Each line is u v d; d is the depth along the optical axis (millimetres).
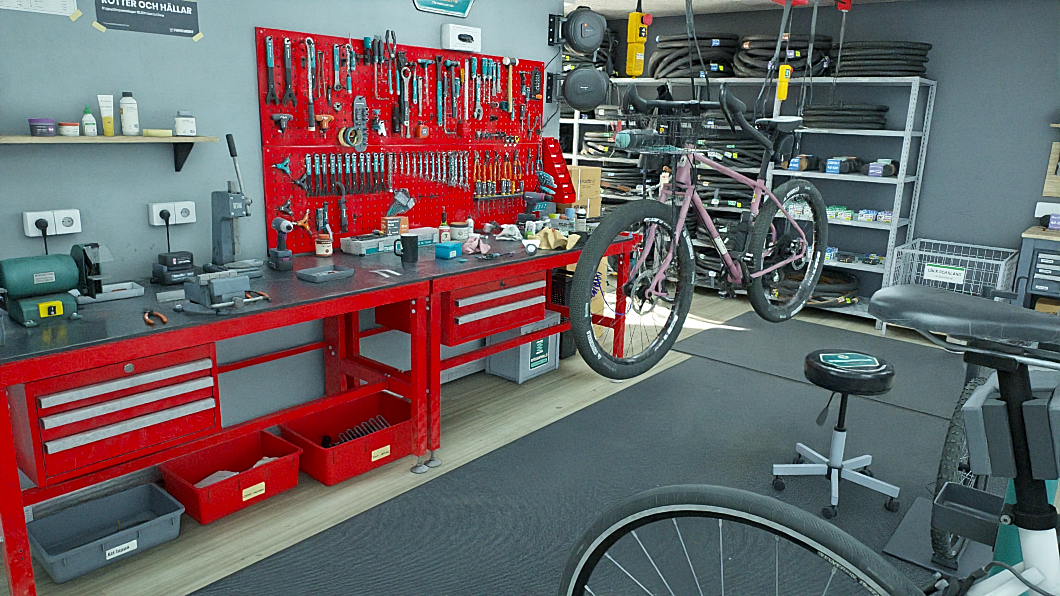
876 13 6098
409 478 3270
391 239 3630
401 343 4107
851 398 4392
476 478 3276
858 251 6503
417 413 3252
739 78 6326
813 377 3076
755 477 3373
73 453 2205
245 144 3196
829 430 3921
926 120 5982
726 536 2885
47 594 2423
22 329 2229
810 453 3384
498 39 4265
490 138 4333
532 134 4619
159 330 2285
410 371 3501
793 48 6494
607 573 2625
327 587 2496
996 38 5597
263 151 3249
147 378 2310
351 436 3570
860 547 856
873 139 6272
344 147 3567
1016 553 1089
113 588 2464
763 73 5983
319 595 2454
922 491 3296
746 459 3550
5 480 2048
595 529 1105
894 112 6133
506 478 3285
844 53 5632
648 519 1043
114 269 2875
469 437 3704
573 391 4372
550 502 3094
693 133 2811
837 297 6082
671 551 2772
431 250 3722
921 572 2695
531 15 4443
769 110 6805
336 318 3549
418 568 2617
